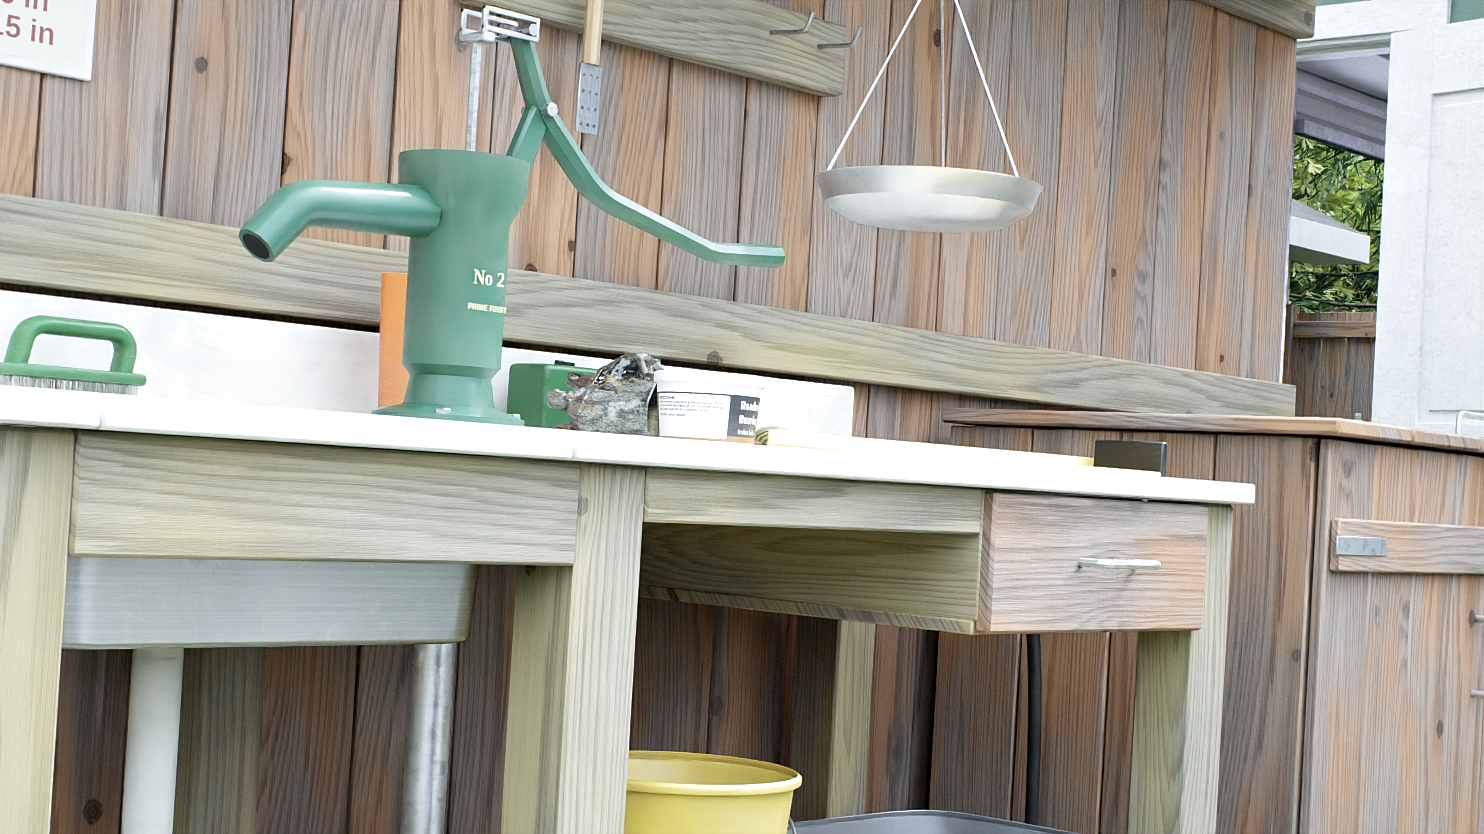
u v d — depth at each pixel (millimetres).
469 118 2123
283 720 2465
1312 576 2876
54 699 1511
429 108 2593
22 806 1495
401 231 2053
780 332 3008
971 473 2235
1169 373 3740
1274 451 2910
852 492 2136
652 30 2812
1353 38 5421
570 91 2759
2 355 2142
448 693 2098
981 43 3385
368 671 2549
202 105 2365
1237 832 2913
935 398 3323
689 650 2944
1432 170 5149
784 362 3015
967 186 2498
